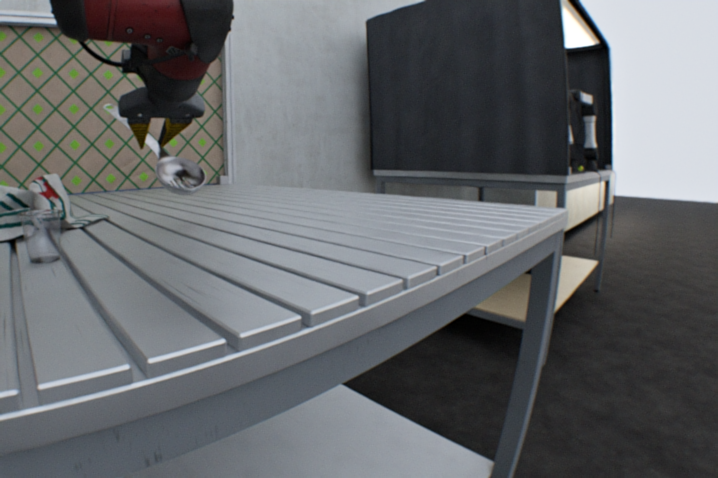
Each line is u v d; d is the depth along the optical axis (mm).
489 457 1039
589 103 1870
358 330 280
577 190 3935
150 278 343
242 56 1946
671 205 6221
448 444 870
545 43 1371
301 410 1097
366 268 352
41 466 167
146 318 245
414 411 1359
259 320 241
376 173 2286
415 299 323
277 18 2045
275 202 927
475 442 1124
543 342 670
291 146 2160
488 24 1569
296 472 835
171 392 197
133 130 614
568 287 1892
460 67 1725
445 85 1813
